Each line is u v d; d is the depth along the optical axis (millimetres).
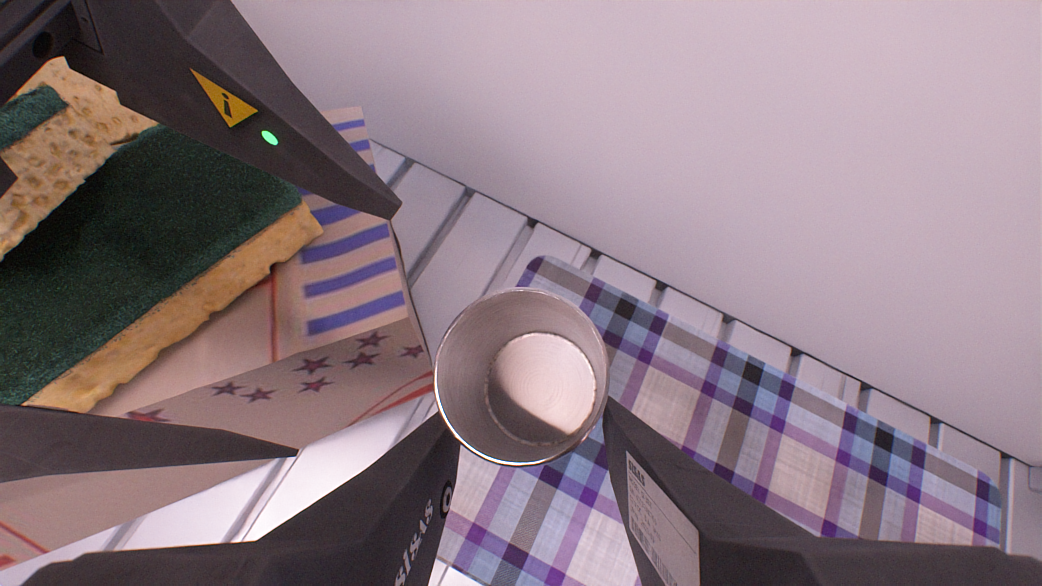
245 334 193
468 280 328
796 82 176
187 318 182
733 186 235
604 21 192
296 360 190
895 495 296
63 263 168
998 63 141
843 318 281
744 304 318
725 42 176
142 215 180
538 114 257
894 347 281
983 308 224
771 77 179
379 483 81
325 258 214
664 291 343
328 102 350
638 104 220
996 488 304
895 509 292
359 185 116
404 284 215
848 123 180
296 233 200
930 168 179
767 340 334
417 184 355
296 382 206
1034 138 153
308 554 53
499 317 118
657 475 82
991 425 300
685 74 195
